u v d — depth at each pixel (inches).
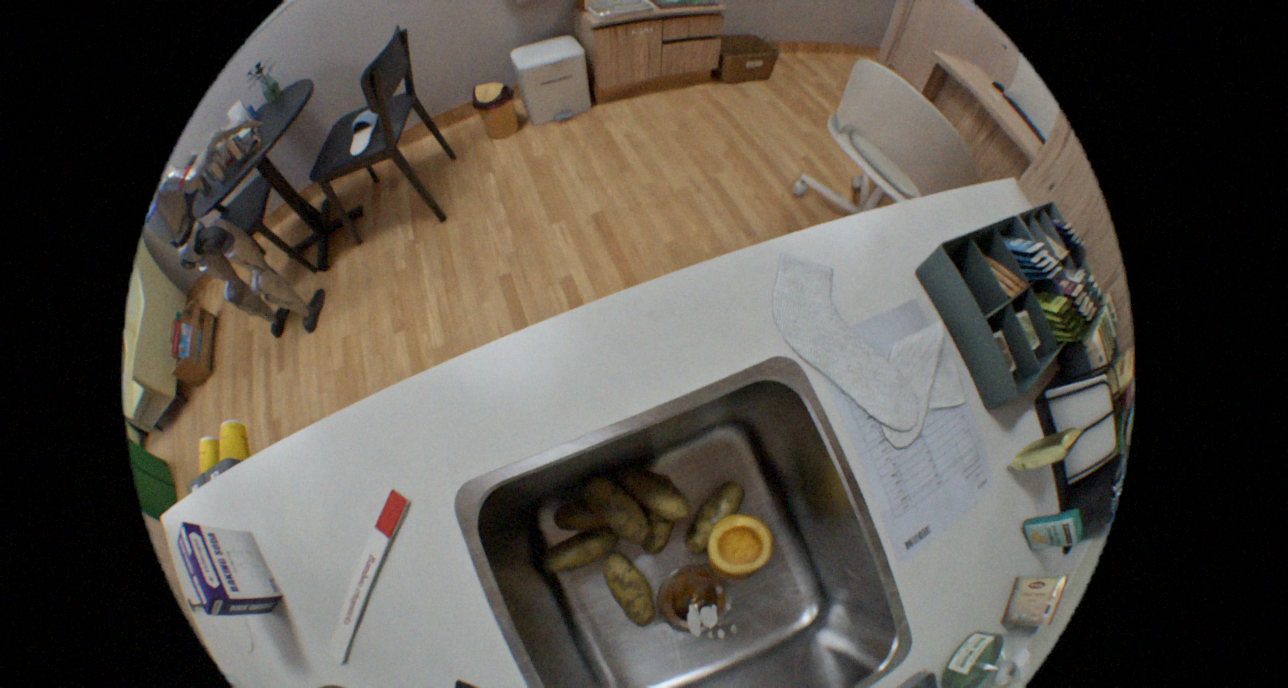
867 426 13.63
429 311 54.49
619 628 18.13
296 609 11.45
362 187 64.11
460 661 11.29
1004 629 10.06
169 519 11.87
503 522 15.60
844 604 15.37
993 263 14.79
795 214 58.52
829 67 74.97
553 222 58.58
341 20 33.84
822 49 75.34
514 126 64.57
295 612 11.40
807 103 68.68
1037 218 16.15
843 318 15.03
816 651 14.71
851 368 14.20
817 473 14.85
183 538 7.40
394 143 43.28
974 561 11.57
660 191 60.06
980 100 33.19
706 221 58.05
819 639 15.67
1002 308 13.46
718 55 62.58
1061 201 14.34
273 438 48.77
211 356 54.10
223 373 52.73
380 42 43.03
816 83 71.74
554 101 62.29
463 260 57.00
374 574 12.05
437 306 54.69
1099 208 9.18
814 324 14.80
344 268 57.92
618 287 54.73
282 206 60.20
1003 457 12.86
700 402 14.13
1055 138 11.36
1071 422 11.39
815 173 61.61
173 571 10.01
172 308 46.82
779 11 62.52
